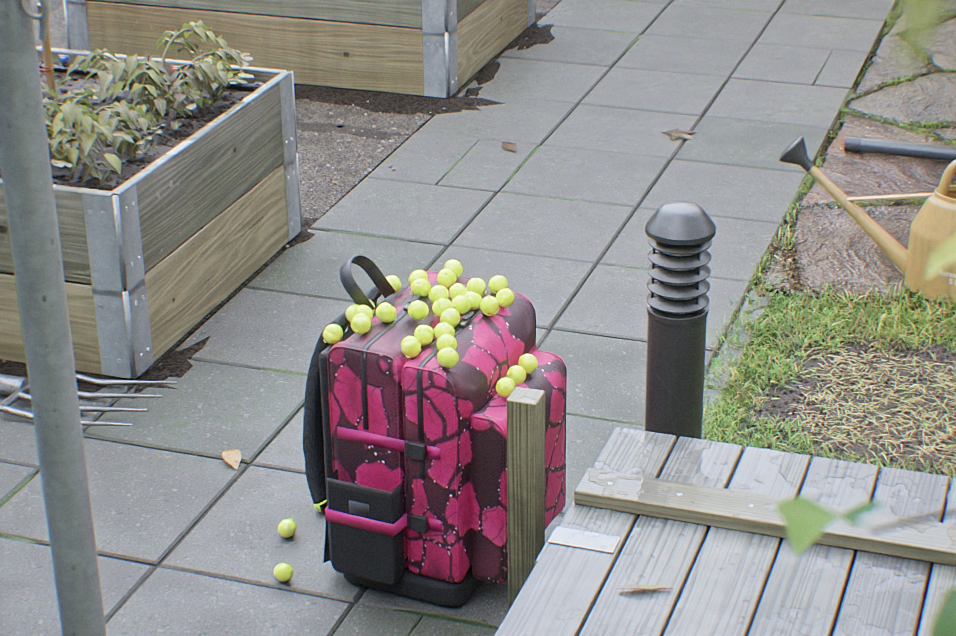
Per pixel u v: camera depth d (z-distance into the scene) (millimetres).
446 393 2720
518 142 4833
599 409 3485
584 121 4973
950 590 490
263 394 3556
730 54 5500
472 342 2812
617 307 3893
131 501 3201
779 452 2664
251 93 4117
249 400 3534
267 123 4037
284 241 4208
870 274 4031
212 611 2895
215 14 5279
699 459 2649
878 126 4907
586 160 4696
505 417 2763
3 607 2913
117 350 3591
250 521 3138
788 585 2353
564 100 5135
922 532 2423
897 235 4229
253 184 4009
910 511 2512
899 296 3877
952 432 3369
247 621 2869
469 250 4180
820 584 2354
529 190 4513
